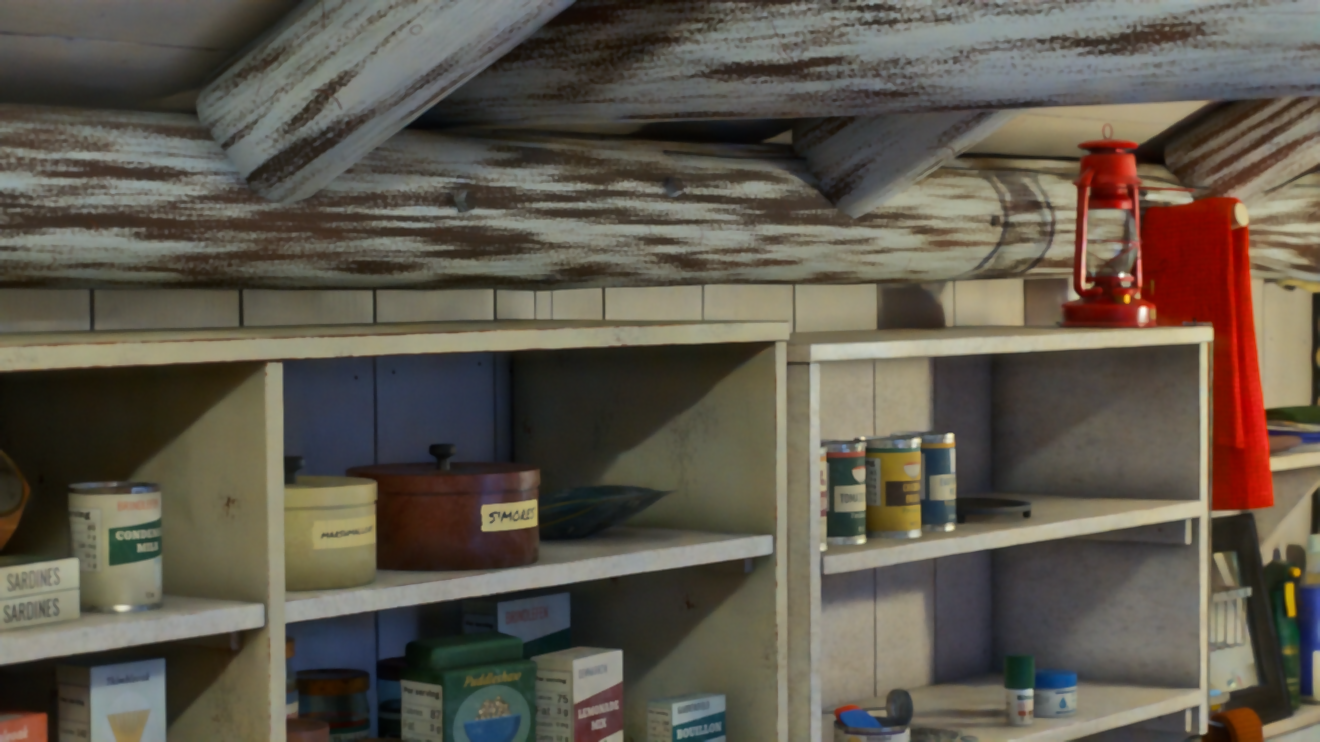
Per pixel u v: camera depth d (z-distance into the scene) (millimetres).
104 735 2329
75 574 2302
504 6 2508
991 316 4041
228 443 2427
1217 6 2457
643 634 3105
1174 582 3858
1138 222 3872
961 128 3371
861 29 2669
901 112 2728
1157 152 4355
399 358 3059
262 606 2405
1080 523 3561
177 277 2672
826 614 3692
